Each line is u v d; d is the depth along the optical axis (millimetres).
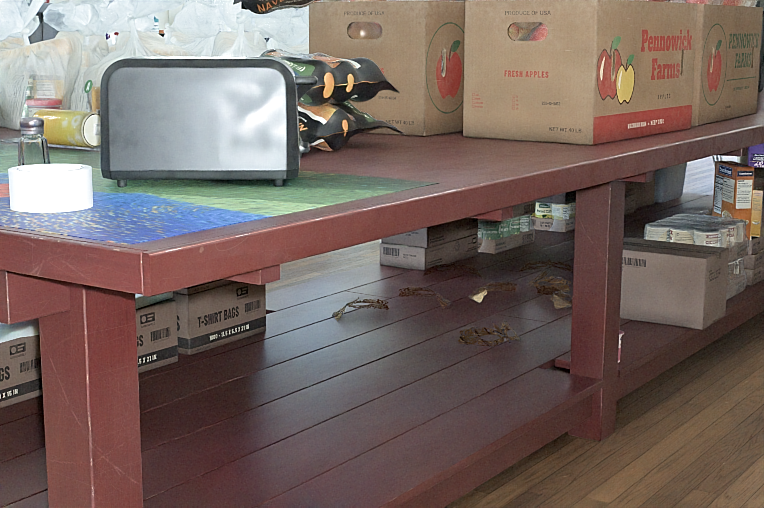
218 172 1681
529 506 2540
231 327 3219
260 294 3306
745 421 3092
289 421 2585
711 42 2790
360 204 1543
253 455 2380
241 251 1323
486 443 2452
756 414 3148
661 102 2548
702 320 3372
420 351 3145
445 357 3089
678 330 3371
